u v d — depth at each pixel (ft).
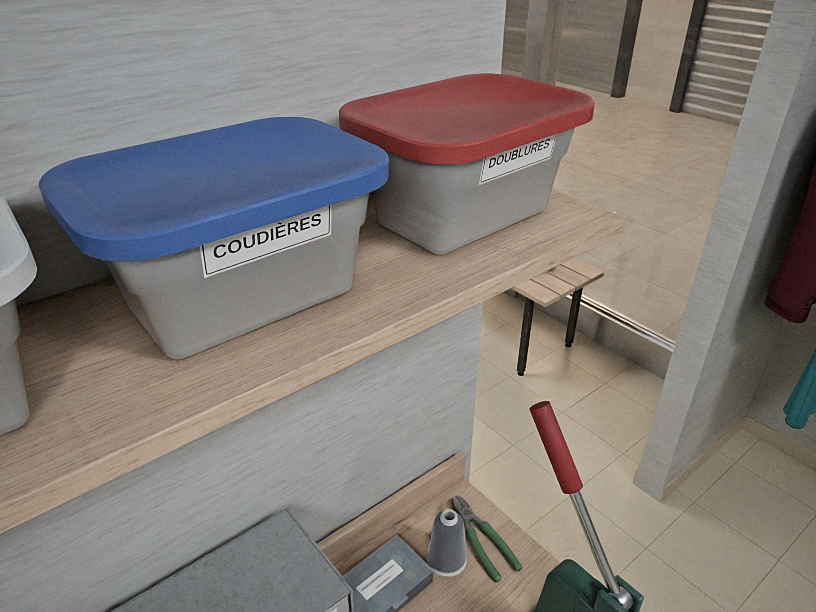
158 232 1.307
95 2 1.647
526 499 7.391
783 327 7.460
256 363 1.616
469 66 2.572
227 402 1.497
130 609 2.464
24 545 2.215
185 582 2.560
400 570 3.246
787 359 7.559
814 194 5.111
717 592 6.399
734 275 5.680
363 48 2.219
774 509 7.260
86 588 2.477
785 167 5.326
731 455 7.961
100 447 1.372
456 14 2.415
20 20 1.563
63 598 2.426
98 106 1.759
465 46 2.513
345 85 2.238
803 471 7.737
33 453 1.358
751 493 7.455
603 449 8.054
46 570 2.320
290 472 2.957
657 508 7.277
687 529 7.035
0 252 1.232
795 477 7.658
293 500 3.061
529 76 9.110
